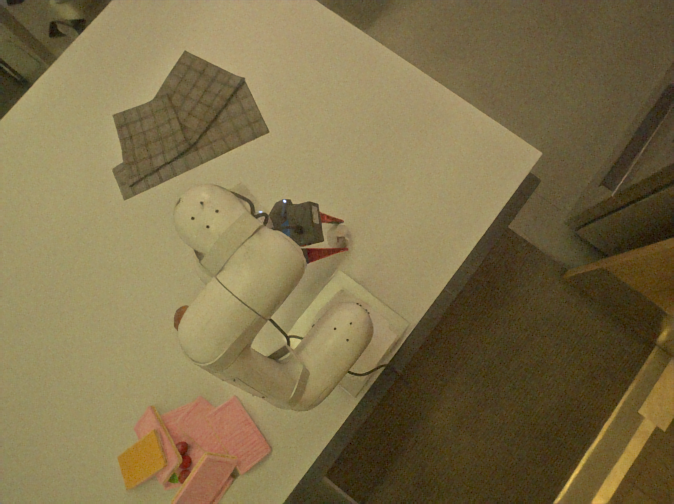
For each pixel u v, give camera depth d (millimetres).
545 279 1727
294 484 908
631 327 1685
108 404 947
